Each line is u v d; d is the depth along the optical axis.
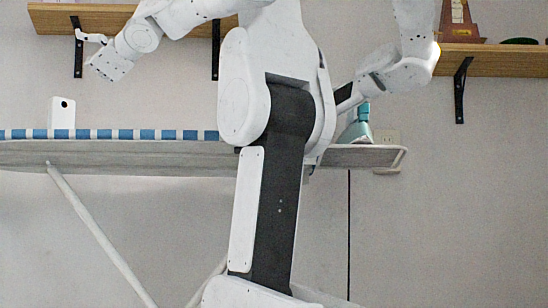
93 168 2.805
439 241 2.997
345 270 2.963
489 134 3.086
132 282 2.665
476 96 3.114
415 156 3.058
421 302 2.951
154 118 3.050
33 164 2.799
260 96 2.304
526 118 3.104
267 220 2.336
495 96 3.117
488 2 3.193
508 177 3.055
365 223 3.000
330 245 2.979
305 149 2.429
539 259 2.998
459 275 2.975
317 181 3.025
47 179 2.989
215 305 2.325
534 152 3.078
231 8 2.305
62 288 2.913
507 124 3.096
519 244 3.006
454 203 3.028
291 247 2.367
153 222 2.972
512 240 3.008
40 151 2.681
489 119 3.098
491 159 3.067
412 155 3.058
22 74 3.065
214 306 2.328
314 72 2.447
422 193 3.031
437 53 2.559
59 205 2.972
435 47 2.556
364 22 3.157
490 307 2.956
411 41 2.485
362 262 2.971
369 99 3.096
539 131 3.096
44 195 2.977
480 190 3.041
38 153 2.680
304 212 3.000
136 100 3.061
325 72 2.449
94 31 3.071
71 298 2.907
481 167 3.059
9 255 2.929
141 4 2.440
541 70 3.075
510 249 3.001
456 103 3.099
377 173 3.035
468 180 3.047
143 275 2.933
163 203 2.987
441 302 2.953
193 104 3.066
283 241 2.356
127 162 2.782
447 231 3.006
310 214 3.000
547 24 3.184
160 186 2.999
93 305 2.905
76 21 2.993
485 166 3.060
